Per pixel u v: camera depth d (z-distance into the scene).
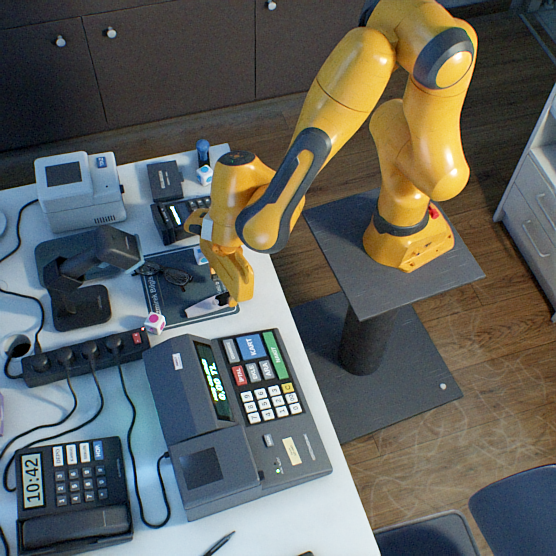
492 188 2.700
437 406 2.214
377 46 1.115
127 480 1.327
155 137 2.771
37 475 1.269
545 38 3.171
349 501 1.322
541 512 1.270
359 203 1.816
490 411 2.221
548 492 1.239
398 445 2.152
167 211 1.599
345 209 1.804
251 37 2.542
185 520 1.293
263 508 1.310
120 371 1.388
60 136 2.645
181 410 1.291
